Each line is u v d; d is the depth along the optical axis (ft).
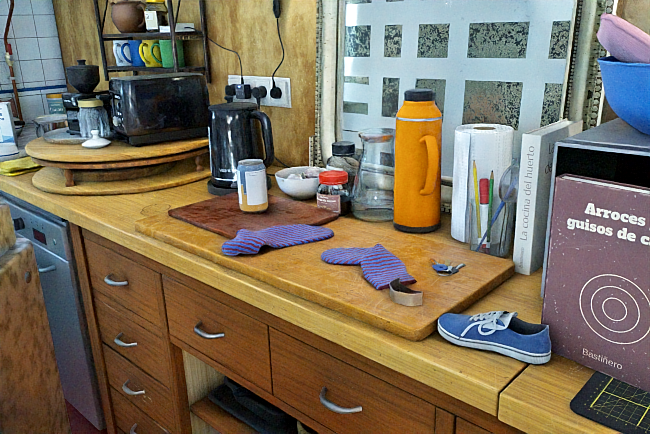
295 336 3.391
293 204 4.444
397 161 4.001
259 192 4.173
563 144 2.698
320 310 3.005
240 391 4.528
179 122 5.564
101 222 4.538
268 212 4.270
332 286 3.110
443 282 3.115
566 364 2.465
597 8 3.421
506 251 3.696
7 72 8.643
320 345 3.250
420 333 2.666
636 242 2.147
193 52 6.739
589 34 3.465
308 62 5.515
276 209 4.335
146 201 5.049
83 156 5.150
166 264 3.962
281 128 6.017
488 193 3.625
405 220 4.057
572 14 3.575
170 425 4.950
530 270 3.334
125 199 5.130
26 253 3.967
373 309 2.844
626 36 2.801
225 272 3.515
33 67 8.894
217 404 4.710
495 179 3.670
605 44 2.983
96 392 5.994
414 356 2.576
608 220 2.209
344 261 3.381
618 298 2.250
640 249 2.141
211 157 5.158
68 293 5.700
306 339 3.325
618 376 2.324
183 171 5.834
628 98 2.648
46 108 9.141
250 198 4.168
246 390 4.506
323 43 4.932
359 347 2.811
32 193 5.449
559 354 2.512
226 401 4.840
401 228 4.096
